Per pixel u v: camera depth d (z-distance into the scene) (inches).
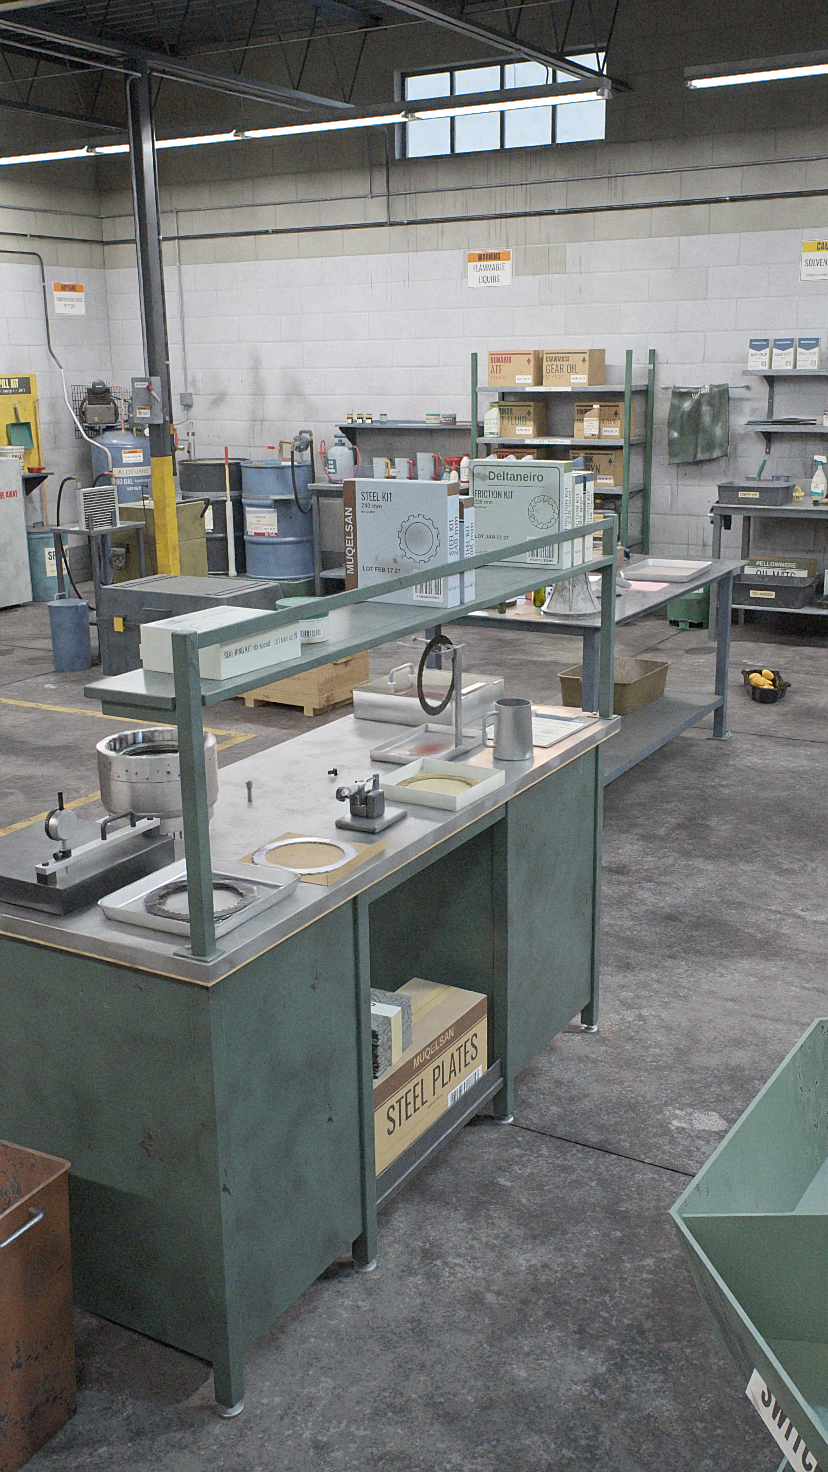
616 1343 105.01
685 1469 93.26
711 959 170.42
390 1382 101.43
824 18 334.96
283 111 412.66
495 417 384.34
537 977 137.51
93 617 345.82
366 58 395.61
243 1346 98.83
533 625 208.96
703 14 348.23
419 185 396.85
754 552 374.29
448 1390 100.56
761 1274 33.21
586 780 142.48
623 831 216.24
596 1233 118.01
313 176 412.93
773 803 228.38
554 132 377.51
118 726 283.12
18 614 409.80
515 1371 102.31
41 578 427.92
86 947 92.07
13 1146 96.31
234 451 451.18
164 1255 97.91
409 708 141.63
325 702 288.18
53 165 434.94
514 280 389.52
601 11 360.31
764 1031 152.30
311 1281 106.06
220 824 112.99
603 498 389.22
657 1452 94.71
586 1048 149.17
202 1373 102.67
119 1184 98.48
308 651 95.87
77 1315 109.12
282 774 126.23
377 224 403.96
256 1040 95.50
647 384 376.15
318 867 102.99
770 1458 94.10
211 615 93.25
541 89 305.15
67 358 449.69
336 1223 108.33
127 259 453.86
